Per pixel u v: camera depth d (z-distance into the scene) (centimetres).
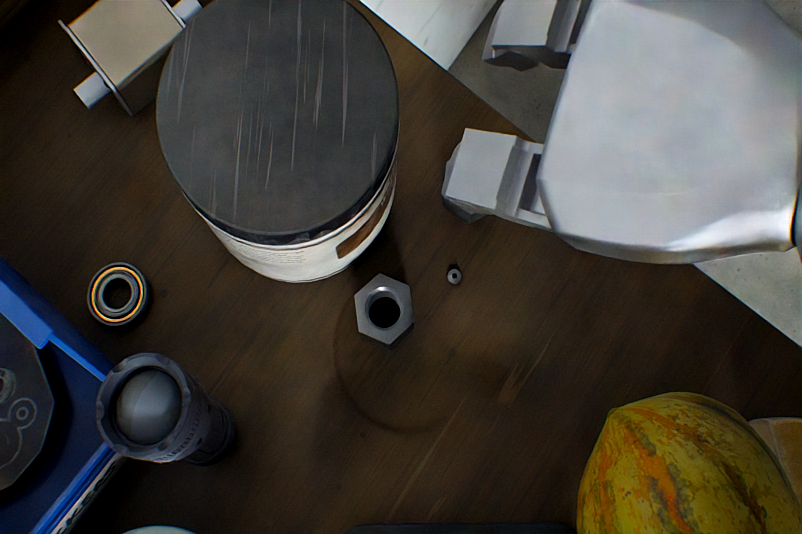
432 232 46.1
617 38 27.8
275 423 43.6
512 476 43.0
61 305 45.0
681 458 35.1
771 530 34.6
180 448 33.8
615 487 36.0
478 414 43.8
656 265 45.7
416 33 120.6
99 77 46.3
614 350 44.6
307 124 38.0
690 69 26.3
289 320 44.9
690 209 25.8
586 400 44.0
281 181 37.4
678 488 34.5
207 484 42.9
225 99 38.3
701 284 45.5
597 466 37.7
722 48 25.9
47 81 48.0
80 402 43.4
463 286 45.4
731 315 45.1
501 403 43.9
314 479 42.9
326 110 38.2
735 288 138.5
